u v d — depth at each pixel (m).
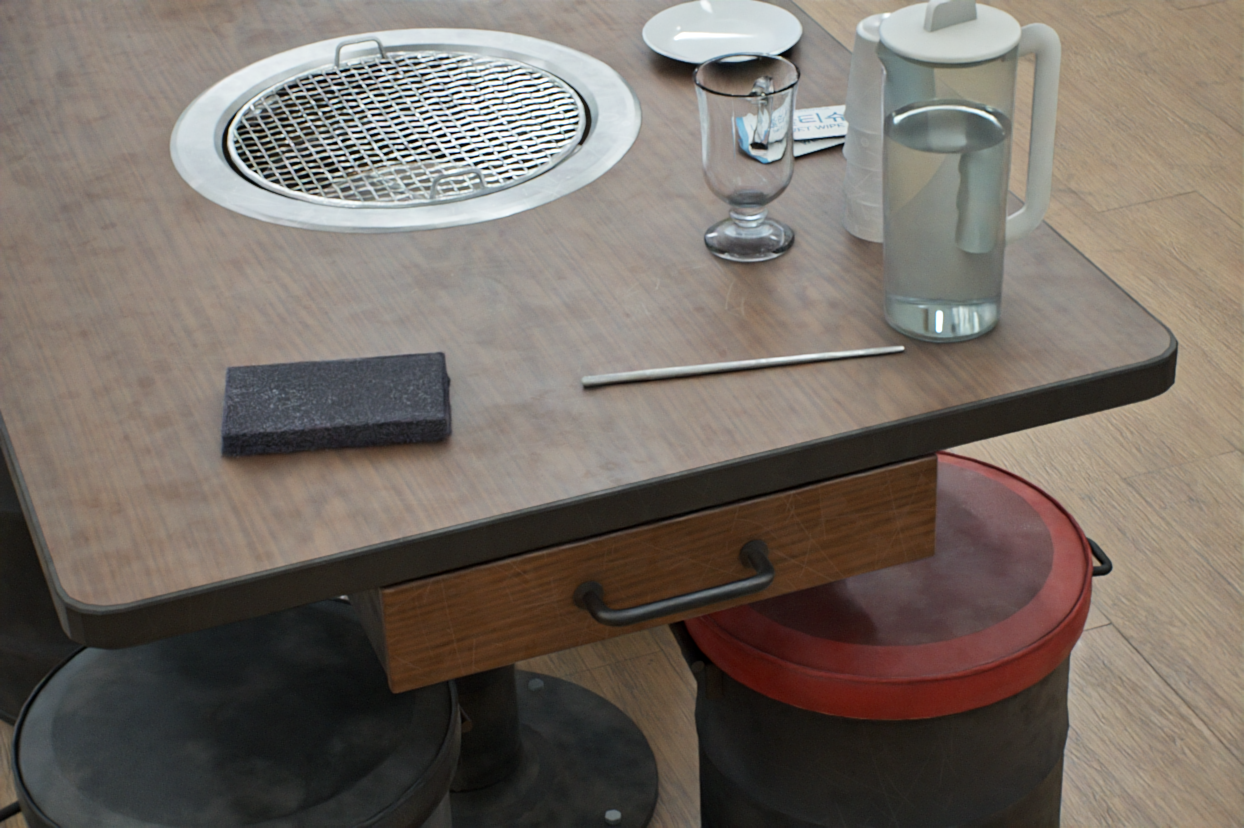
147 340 1.935
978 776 2.103
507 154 2.180
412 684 1.760
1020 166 3.727
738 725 2.135
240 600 1.677
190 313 1.967
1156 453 3.083
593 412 1.826
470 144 2.410
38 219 2.107
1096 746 2.633
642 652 2.792
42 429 1.834
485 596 1.746
